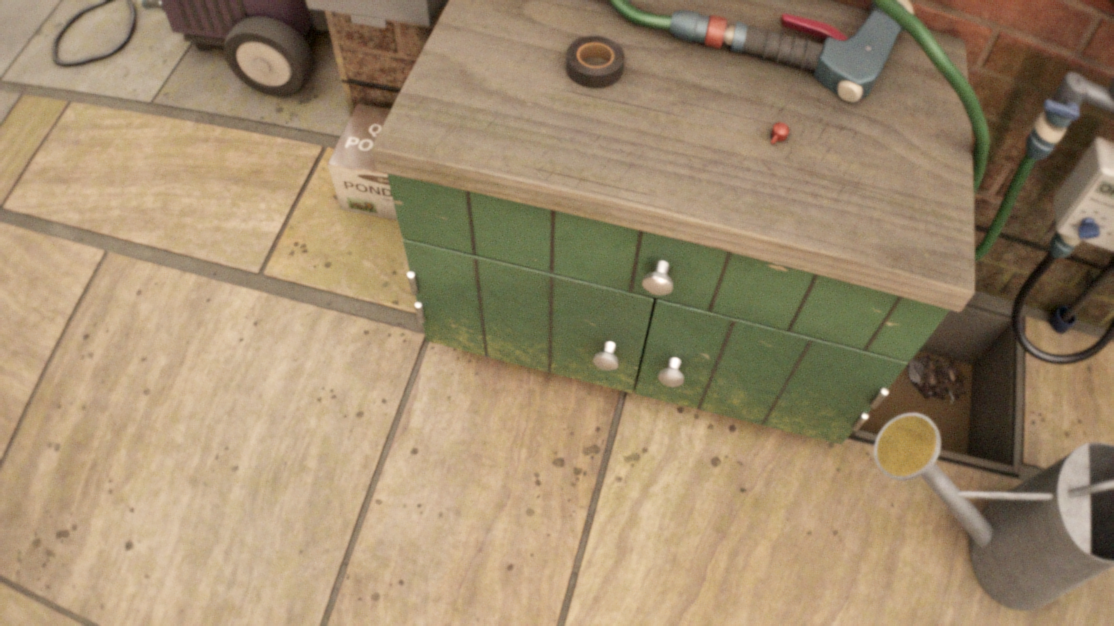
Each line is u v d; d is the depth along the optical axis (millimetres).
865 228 799
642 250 890
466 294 1072
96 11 1666
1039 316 1341
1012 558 1034
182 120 1501
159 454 1196
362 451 1209
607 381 1178
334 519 1161
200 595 1101
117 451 1196
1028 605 1073
